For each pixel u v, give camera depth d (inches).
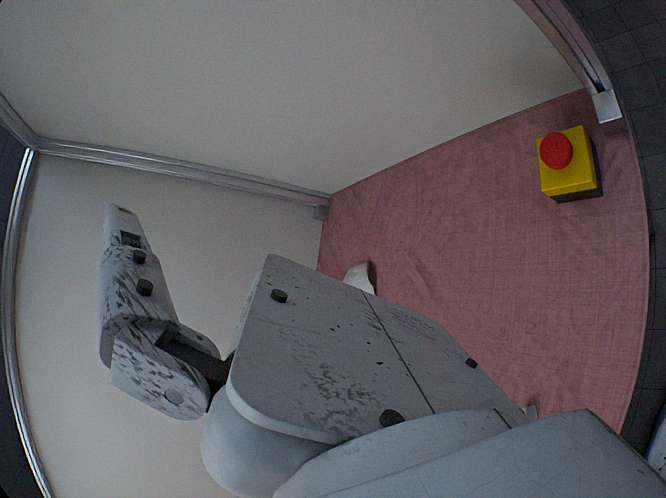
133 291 2.08
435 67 12.64
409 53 12.02
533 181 13.34
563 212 11.55
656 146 21.63
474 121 16.65
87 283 24.74
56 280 22.70
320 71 14.37
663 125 19.79
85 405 22.40
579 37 6.21
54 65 10.32
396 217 24.30
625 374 7.03
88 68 11.94
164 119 20.12
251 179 32.79
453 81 13.39
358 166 27.27
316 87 15.91
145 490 23.56
